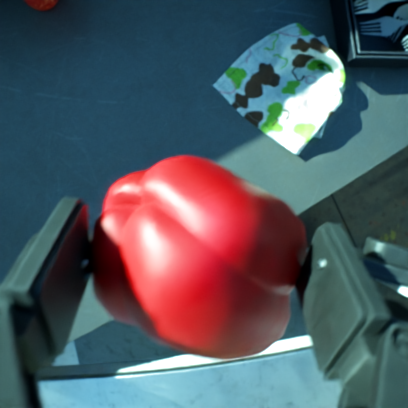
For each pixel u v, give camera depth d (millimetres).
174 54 422
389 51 442
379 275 112
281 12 430
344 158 456
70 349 1118
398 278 111
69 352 1118
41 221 424
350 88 449
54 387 491
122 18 411
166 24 417
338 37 432
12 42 398
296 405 536
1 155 410
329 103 416
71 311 88
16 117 408
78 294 94
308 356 529
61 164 420
